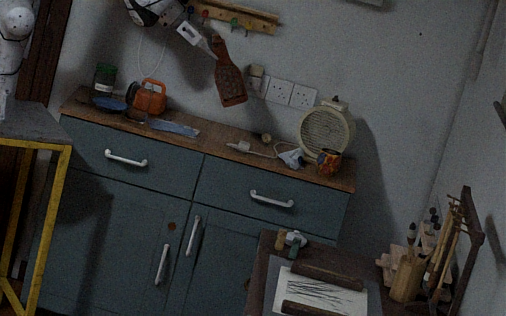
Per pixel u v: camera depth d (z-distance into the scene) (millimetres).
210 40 4392
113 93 4469
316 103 4423
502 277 2917
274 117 4448
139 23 3994
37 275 4006
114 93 4469
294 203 4160
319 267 3437
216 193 4172
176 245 4231
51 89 4476
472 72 4126
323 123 4230
